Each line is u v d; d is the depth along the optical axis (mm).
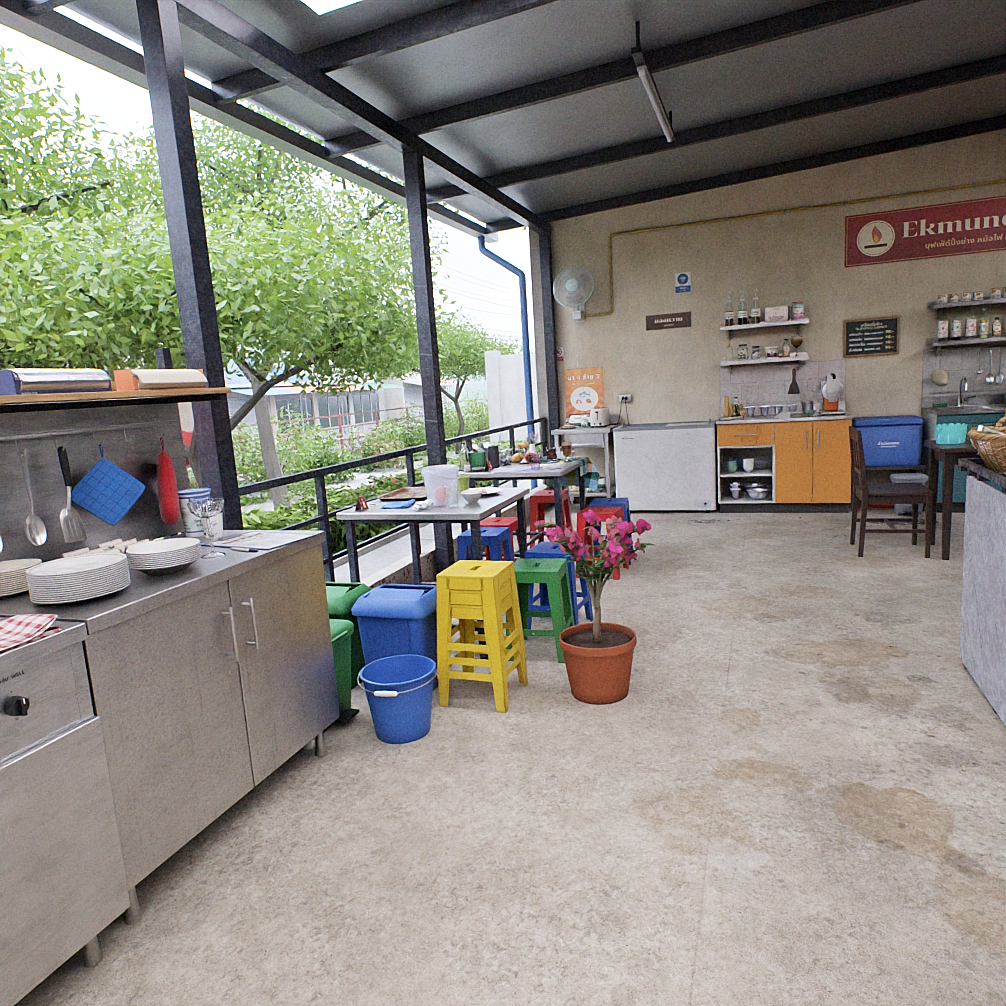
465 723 2931
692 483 6861
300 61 3465
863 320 6690
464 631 3325
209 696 2120
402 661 2998
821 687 3048
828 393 6532
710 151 6049
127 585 1938
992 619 2710
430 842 2180
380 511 3663
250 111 4156
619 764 2546
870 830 2105
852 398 6847
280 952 1790
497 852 2113
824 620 3836
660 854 2058
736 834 2124
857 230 6593
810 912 1807
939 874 1911
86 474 2350
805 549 5329
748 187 6832
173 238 2811
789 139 5980
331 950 1785
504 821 2259
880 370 6728
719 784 2384
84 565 1953
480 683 3314
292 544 2461
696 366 7268
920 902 1818
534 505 5795
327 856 2147
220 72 3760
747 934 1749
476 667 3505
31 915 1568
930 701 2865
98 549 2278
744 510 6820
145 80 3512
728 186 6888
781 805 2250
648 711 2931
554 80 4277
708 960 1680
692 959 1686
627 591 4578
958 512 6229
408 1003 1617
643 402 7506
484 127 4928
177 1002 1663
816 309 6818
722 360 7169
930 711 2785
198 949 1818
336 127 4639
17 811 1539
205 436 2926
